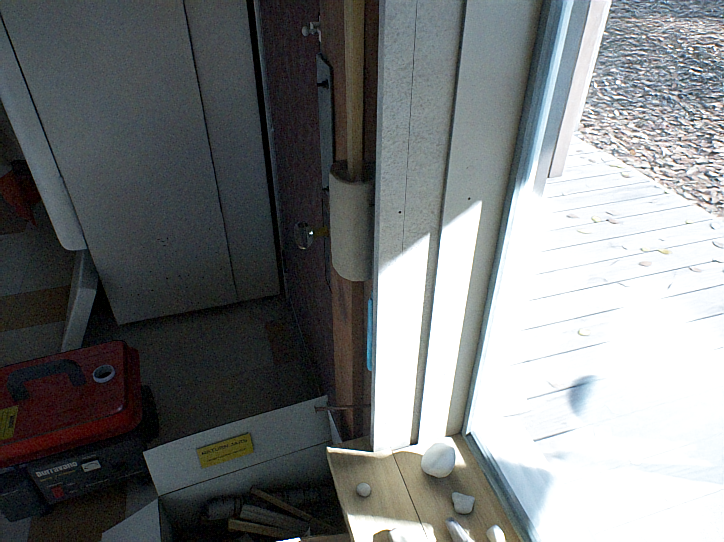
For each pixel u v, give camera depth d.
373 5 0.560
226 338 1.856
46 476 1.223
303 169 1.154
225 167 1.653
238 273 1.898
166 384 1.684
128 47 1.376
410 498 0.771
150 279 1.795
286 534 1.130
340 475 0.801
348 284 0.826
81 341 1.746
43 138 1.442
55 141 1.455
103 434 1.217
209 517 1.129
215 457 1.089
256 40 1.587
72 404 1.221
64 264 2.224
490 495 0.774
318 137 0.938
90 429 1.202
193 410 1.600
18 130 1.419
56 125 1.432
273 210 2.009
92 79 1.394
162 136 1.533
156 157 1.563
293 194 1.375
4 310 1.981
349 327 0.879
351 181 0.628
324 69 0.704
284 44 1.106
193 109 1.515
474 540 0.721
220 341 1.844
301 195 1.247
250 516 1.132
